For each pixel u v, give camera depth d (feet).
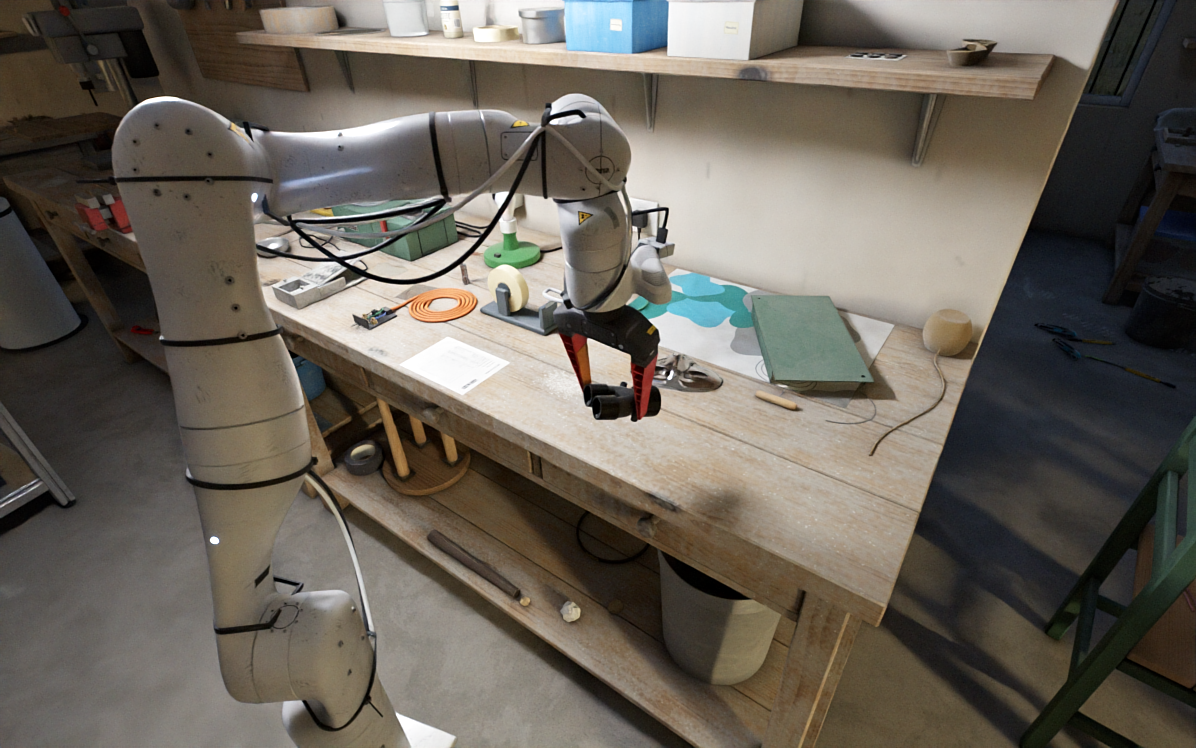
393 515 5.821
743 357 3.706
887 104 3.435
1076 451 7.110
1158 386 8.107
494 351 3.860
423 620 5.519
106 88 12.070
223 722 4.816
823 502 2.708
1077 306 9.979
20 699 5.021
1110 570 4.606
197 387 1.463
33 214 12.340
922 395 3.341
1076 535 6.095
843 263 4.040
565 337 2.476
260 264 5.140
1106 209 11.906
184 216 1.373
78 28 7.255
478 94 5.238
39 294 9.631
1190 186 8.785
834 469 2.880
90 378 9.063
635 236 4.973
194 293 1.416
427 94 5.613
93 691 5.059
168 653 5.324
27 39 11.479
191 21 7.345
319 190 1.659
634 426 3.193
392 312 4.301
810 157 3.832
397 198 1.674
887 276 3.908
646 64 3.358
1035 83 2.415
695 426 3.177
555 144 1.615
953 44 3.126
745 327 4.007
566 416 3.281
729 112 4.001
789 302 4.059
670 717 4.187
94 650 5.369
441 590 5.780
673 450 3.027
